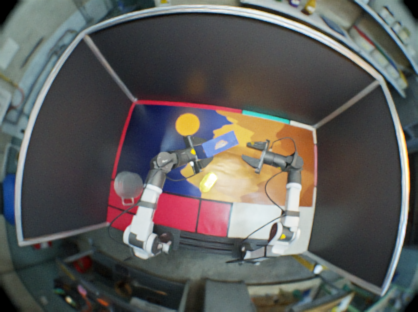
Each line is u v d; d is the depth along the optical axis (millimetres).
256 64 527
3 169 426
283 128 887
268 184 813
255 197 798
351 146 531
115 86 701
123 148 858
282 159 517
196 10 307
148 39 441
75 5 672
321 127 818
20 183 192
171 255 1503
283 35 353
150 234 370
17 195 173
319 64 412
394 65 382
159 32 410
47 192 331
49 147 340
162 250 531
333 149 683
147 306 764
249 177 822
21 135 699
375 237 271
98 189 690
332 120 698
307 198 791
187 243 716
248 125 889
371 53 460
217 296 1053
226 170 831
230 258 1500
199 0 691
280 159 520
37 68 673
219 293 1108
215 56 525
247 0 510
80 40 331
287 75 538
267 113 896
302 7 530
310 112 753
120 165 835
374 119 367
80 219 524
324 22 498
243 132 879
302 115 811
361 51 474
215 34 414
